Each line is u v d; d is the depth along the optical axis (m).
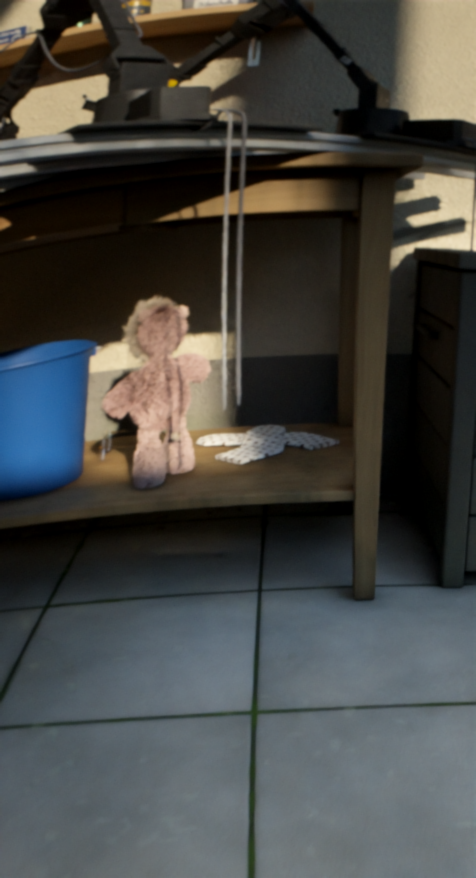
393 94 1.316
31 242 1.078
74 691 1.181
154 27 1.039
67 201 0.940
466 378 1.269
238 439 1.568
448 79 1.302
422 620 1.393
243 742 1.094
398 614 1.408
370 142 0.972
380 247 1.073
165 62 0.791
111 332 1.568
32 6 0.977
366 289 1.114
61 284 1.470
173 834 0.943
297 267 1.555
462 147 1.065
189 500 1.290
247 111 1.297
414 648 1.314
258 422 1.764
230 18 1.057
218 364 1.664
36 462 1.295
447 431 1.353
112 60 0.726
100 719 1.124
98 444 1.612
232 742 1.093
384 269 1.097
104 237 1.425
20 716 1.124
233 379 1.692
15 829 0.930
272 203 1.012
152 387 1.244
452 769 1.067
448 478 1.376
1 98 0.901
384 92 1.074
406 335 1.688
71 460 1.358
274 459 1.476
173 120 0.716
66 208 0.947
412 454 1.798
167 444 1.358
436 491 1.540
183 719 1.131
